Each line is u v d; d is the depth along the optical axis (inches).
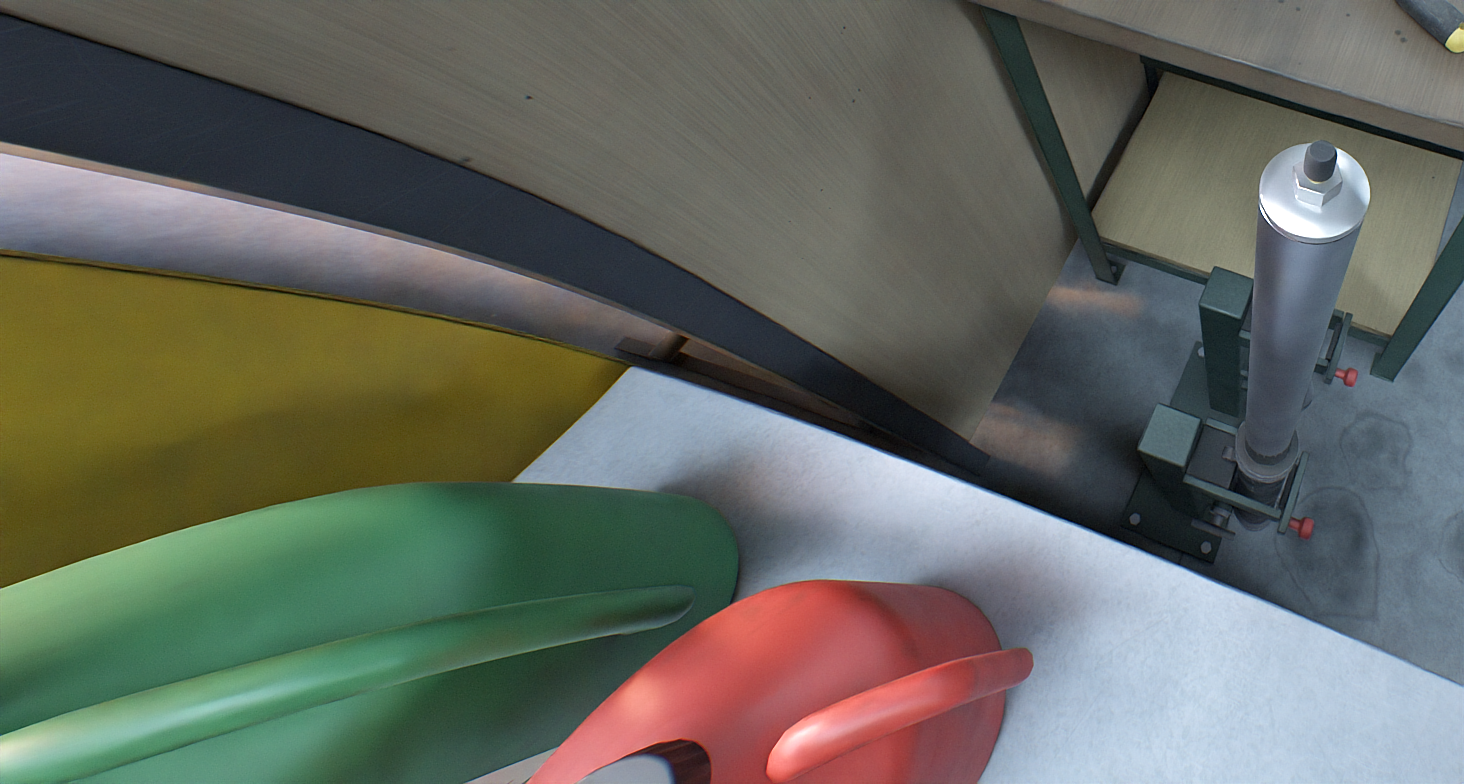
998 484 56.21
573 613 16.30
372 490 18.12
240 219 65.13
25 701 15.75
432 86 19.66
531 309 62.00
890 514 23.97
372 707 16.51
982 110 40.40
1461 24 29.33
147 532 22.35
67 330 20.24
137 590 16.69
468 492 18.18
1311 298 13.47
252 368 21.79
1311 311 14.11
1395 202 57.37
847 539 23.66
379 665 14.58
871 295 36.37
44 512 21.38
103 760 14.22
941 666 14.21
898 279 38.05
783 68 27.23
